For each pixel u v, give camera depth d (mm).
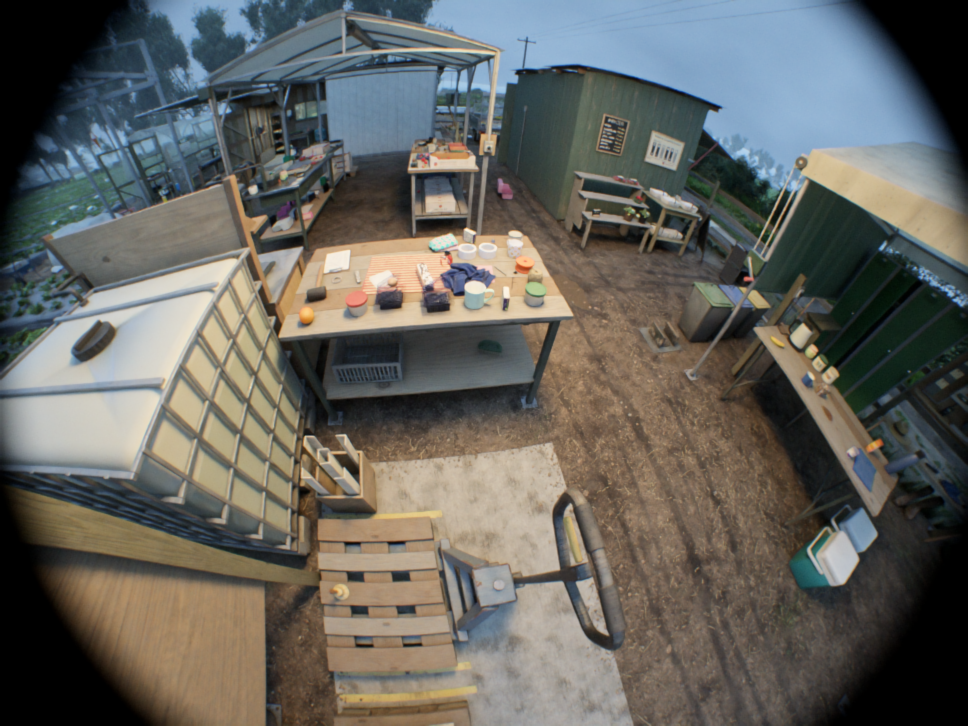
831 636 820
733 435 2005
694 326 2602
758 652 868
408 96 5375
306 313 1240
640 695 823
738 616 1047
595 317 2780
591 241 3858
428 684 870
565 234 3890
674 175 3689
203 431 674
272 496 1019
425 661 876
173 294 741
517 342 2097
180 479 522
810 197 1164
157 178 5225
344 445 1313
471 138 8553
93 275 761
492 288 1569
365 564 1167
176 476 509
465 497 1618
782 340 1762
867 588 960
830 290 2095
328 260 1639
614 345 2558
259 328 1148
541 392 2165
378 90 5075
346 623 939
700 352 2639
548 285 1640
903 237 1434
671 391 2273
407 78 5017
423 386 1788
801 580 1085
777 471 1756
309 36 1589
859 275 1810
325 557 1145
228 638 451
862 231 1450
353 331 1296
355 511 1438
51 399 382
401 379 1775
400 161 5993
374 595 1067
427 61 4008
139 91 19914
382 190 4573
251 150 6018
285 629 914
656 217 4259
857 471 963
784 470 1758
